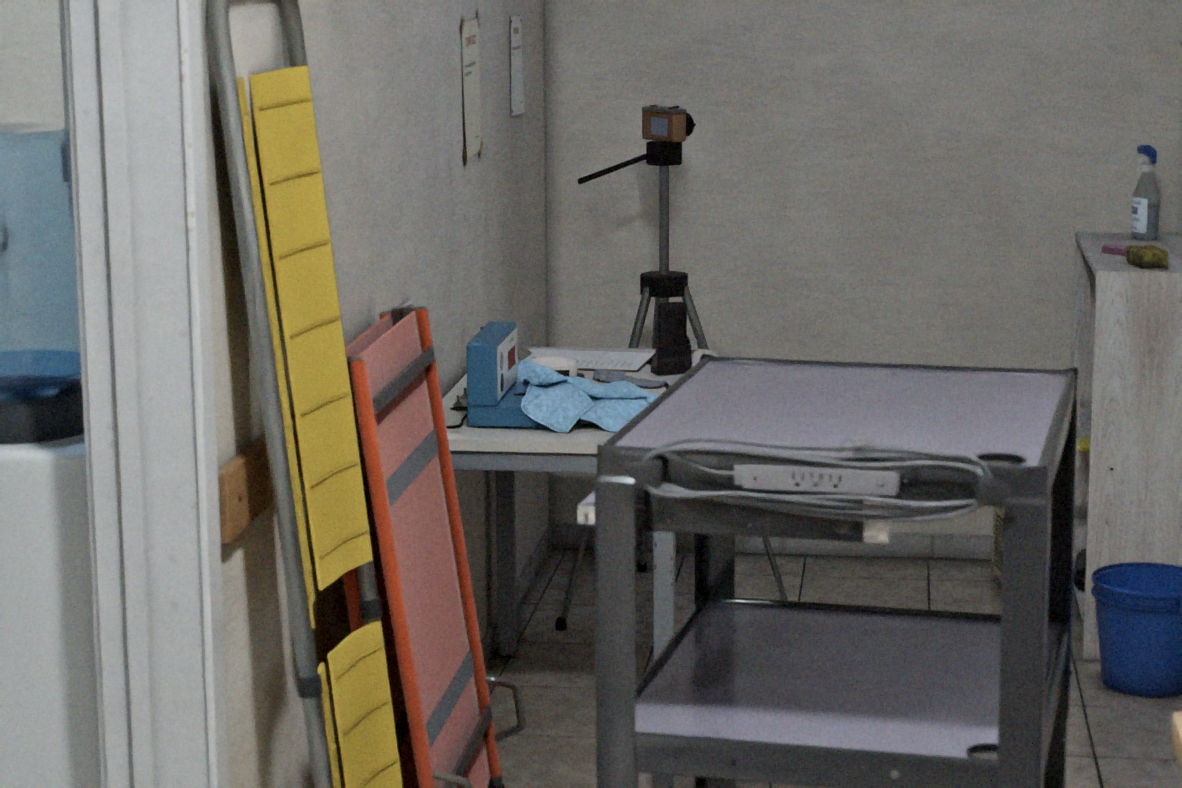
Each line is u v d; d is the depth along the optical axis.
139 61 3.174
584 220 6.453
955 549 6.490
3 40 6.566
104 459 3.289
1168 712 5.252
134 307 3.238
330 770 3.446
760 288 6.427
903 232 6.348
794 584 6.271
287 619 3.777
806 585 6.261
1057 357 6.359
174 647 3.330
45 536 3.419
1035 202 6.288
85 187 3.217
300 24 3.645
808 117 6.321
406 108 4.610
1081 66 6.205
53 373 6.735
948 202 6.317
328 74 3.979
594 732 5.146
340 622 4.140
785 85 6.313
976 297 6.356
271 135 3.548
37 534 3.420
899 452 2.947
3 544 3.430
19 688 3.471
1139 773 4.883
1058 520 3.591
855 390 3.423
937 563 6.464
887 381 3.488
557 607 6.076
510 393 4.790
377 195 4.369
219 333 3.368
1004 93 6.243
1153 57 6.177
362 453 4.002
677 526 3.094
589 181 6.431
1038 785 2.985
